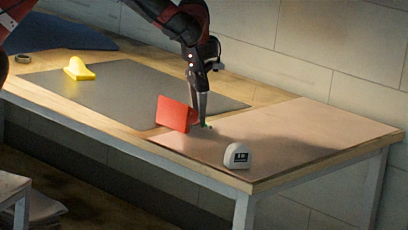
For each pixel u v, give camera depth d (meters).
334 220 3.378
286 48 3.391
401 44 3.099
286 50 3.392
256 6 3.445
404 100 3.125
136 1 2.570
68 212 3.821
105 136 2.934
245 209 2.613
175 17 2.597
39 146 4.349
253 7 3.455
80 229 3.690
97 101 3.055
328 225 3.398
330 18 3.255
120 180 4.043
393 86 3.142
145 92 3.203
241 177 2.578
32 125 4.359
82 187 4.070
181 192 3.830
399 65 3.116
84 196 3.985
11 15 2.685
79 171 4.201
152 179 3.923
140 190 3.976
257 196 2.647
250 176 2.592
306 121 3.099
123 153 4.007
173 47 3.733
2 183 2.667
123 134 2.827
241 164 2.628
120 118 2.926
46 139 4.309
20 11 2.695
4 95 3.218
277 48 3.416
